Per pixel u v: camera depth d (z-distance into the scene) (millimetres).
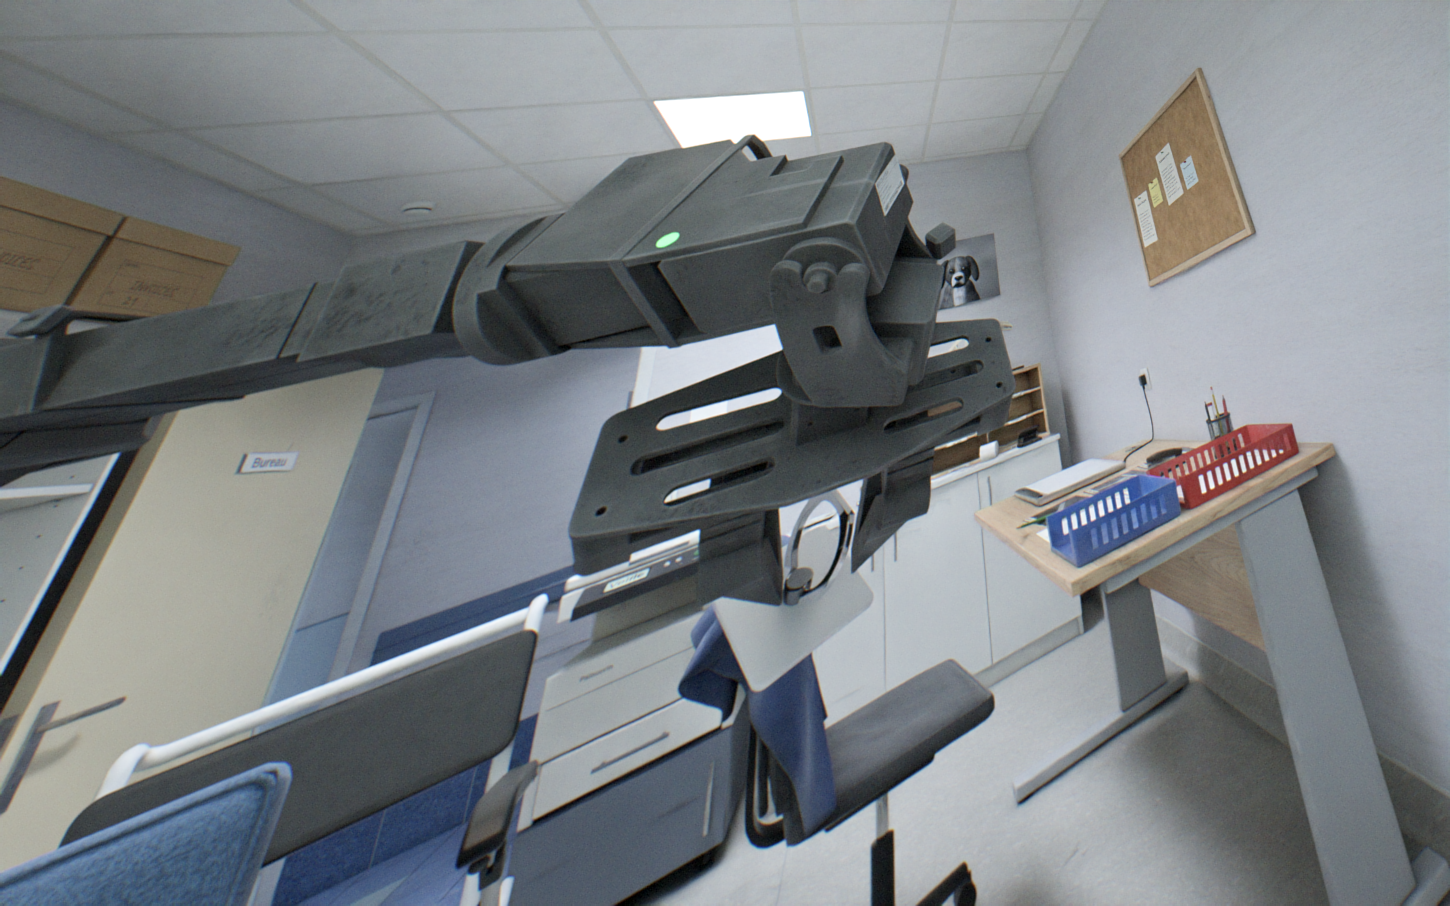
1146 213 2460
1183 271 2204
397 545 3258
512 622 1198
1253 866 1307
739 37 2314
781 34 2373
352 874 2715
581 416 3805
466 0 1791
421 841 2823
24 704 1474
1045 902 1390
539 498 3549
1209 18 2038
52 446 174
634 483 200
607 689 2018
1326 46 1520
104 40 1568
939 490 2769
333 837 2745
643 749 1977
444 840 2776
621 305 186
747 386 237
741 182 201
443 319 169
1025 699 2308
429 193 2625
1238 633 1576
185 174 2068
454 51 1953
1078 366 3295
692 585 2486
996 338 285
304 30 1718
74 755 1561
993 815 1733
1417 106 1269
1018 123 3905
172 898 531
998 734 2134
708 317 184
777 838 1261
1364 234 1403
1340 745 1179
